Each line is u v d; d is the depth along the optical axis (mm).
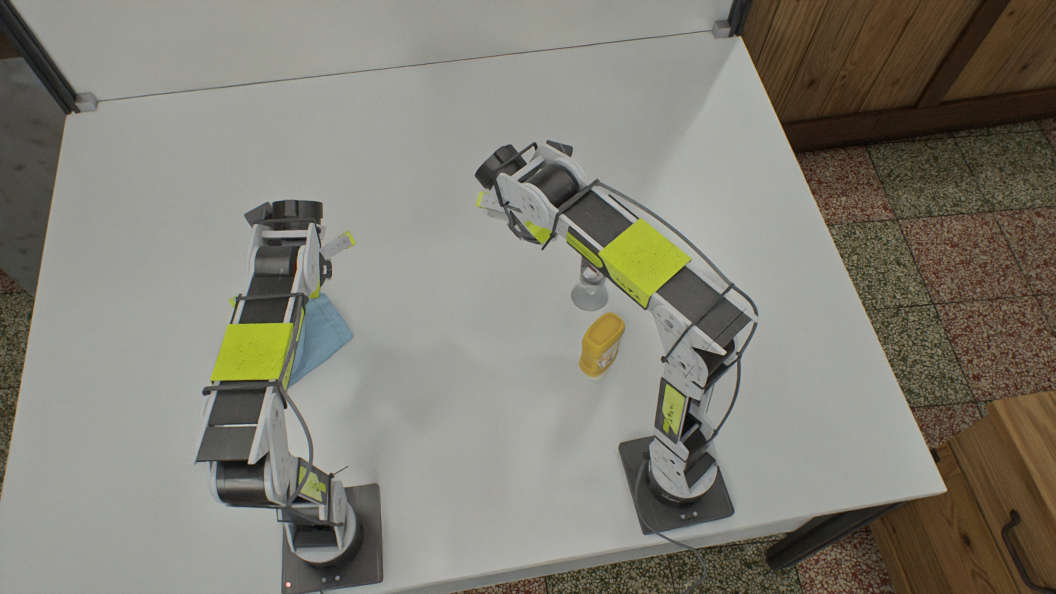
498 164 911
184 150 1476
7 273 1965
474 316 1298
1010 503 1260
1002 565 1303
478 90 1562
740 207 1418
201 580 1081
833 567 1796
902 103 2270
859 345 1276
